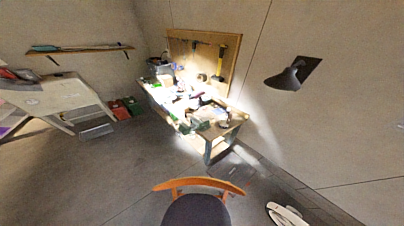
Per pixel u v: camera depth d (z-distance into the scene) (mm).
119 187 1204
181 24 1011
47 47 1219
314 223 1027
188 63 1208
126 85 2014
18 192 1142
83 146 1586
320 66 521
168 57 1500
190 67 1221
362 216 755
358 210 753
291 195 1172
